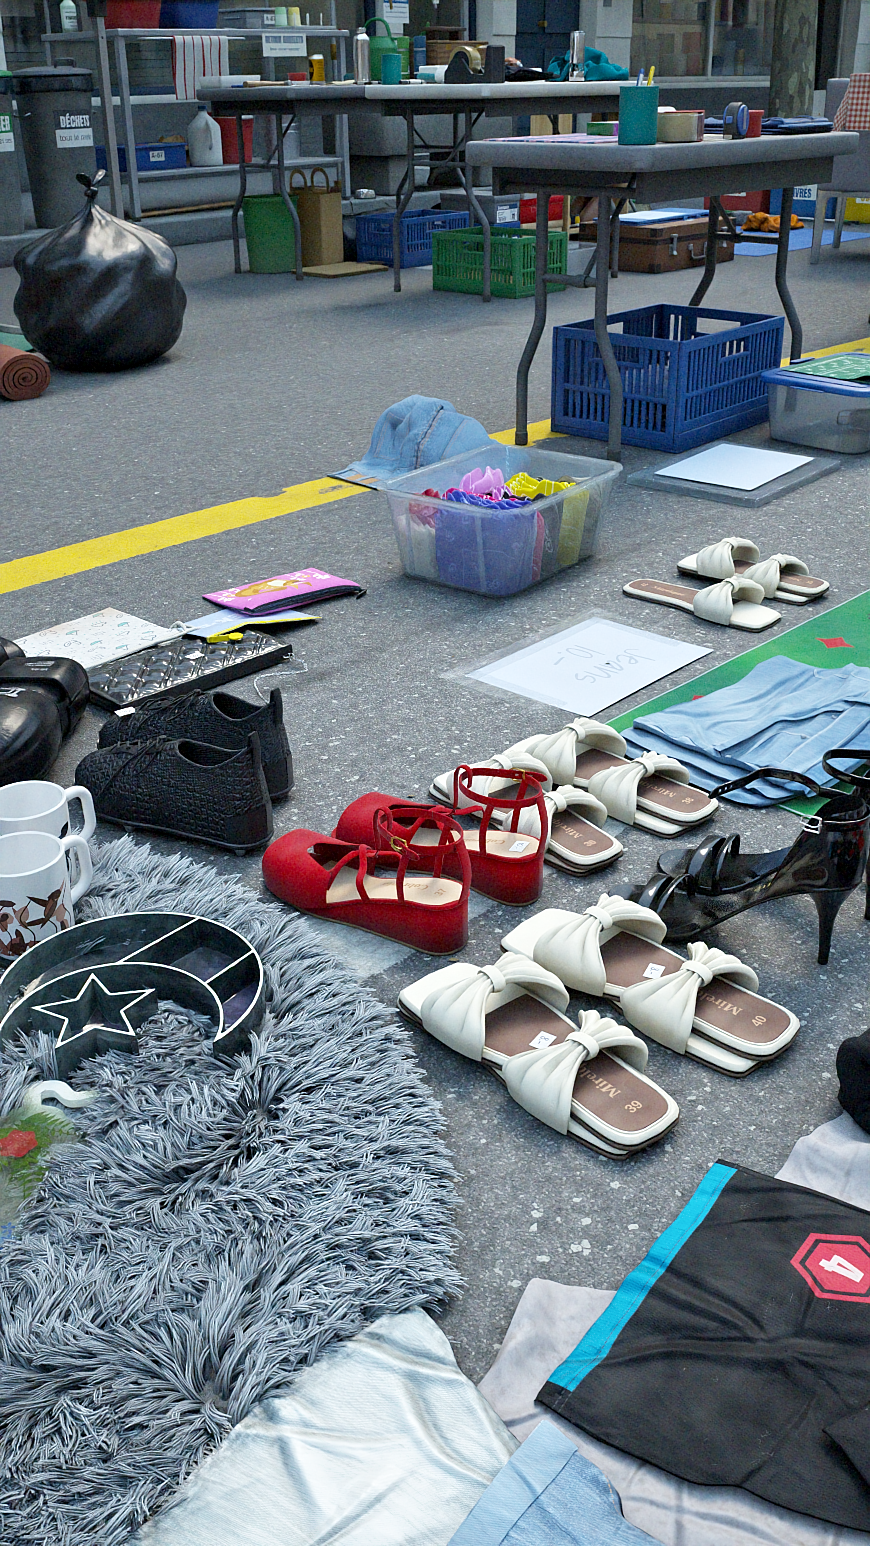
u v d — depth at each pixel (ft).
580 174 9.691
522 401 9.718
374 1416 2.661
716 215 10.586
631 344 9.502
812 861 3.897
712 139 8.786
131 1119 3.429
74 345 12.311
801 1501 2.522
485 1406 2.711
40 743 5.020
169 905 4.286
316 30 23.209
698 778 5.125
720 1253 3.067
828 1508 2.506
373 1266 2.989
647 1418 2.681
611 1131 3.376
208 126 22.717
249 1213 3.100
